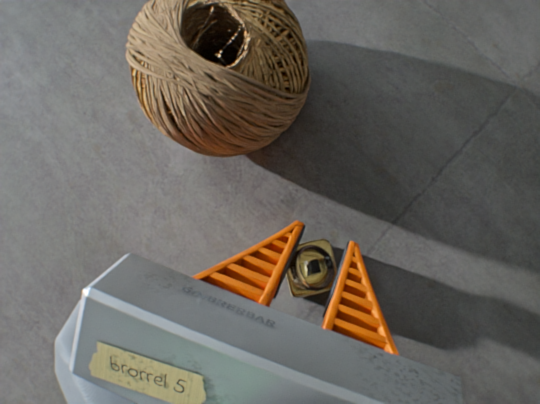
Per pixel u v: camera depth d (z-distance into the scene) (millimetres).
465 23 332
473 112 326
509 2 334
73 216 321
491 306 313
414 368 139
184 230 320
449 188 321
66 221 321
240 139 273
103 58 332
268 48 258
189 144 277
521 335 311
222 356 124
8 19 336
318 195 321
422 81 328
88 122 328
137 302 128
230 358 124
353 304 249
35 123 328
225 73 253
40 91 330
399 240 318
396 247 317
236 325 133
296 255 271
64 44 334
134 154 325
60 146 326
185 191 322
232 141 273
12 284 317
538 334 310
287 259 260
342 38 332
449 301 313
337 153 324
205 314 133
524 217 318
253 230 319
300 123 326
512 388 307
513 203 319
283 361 125
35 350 313
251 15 259
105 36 334
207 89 253
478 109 326
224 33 288
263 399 125
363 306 248
